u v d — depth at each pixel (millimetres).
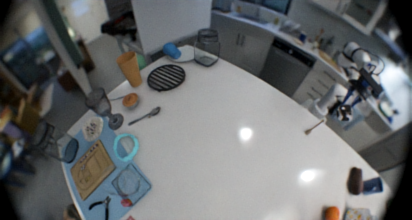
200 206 259
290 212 219
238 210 248
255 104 469
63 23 847
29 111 872
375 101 565
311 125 406
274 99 489
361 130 742
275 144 366
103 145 340
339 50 851
